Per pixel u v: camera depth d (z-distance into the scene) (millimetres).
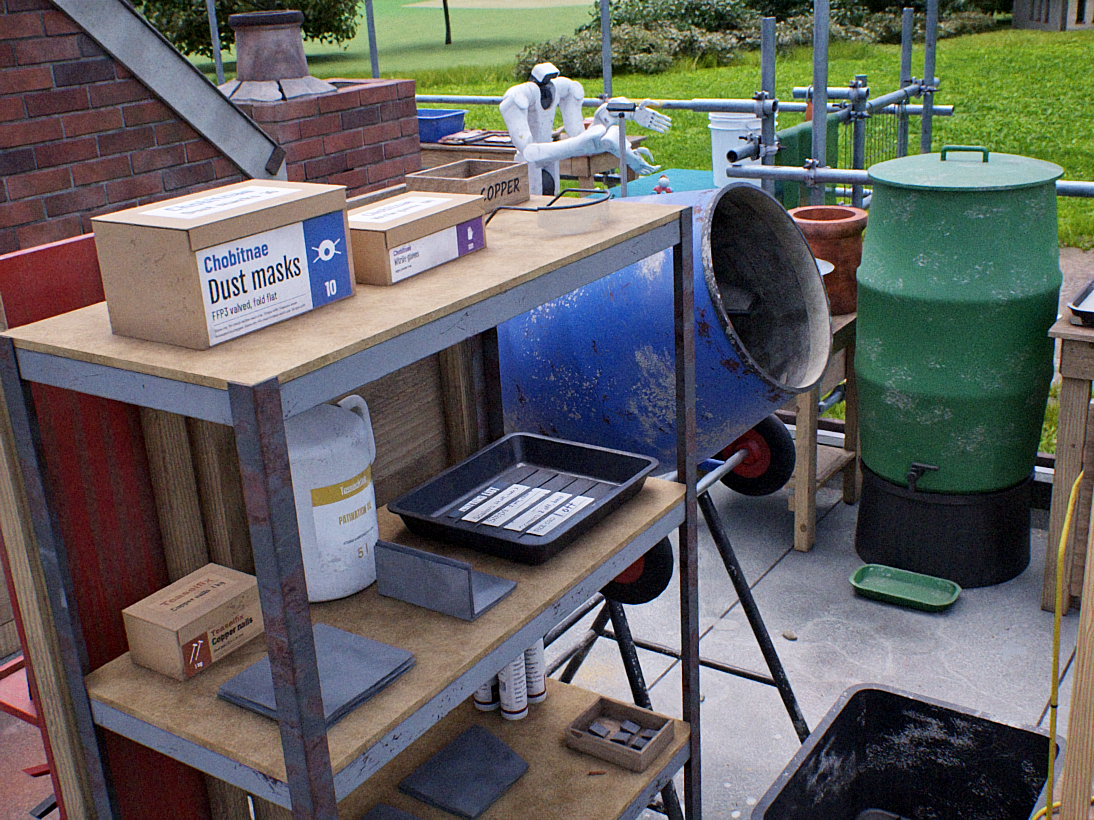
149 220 1318
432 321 1416
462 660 1580
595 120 5757
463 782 2070
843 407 12000
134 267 1333
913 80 5981
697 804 2248
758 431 2710
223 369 1249
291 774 1366
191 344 1320
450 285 1514
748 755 3065
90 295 1626
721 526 2793
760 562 4000
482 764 2113
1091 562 1771
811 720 3187
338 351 1293
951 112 6107
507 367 2387
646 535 1932
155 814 1855
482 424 2239
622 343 2219
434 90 44971
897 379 3623
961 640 3502
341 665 1552
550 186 5990
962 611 3649
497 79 47677
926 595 3734
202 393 1246
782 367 2510
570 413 2312
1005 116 30000
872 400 3740
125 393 1319
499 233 1776
